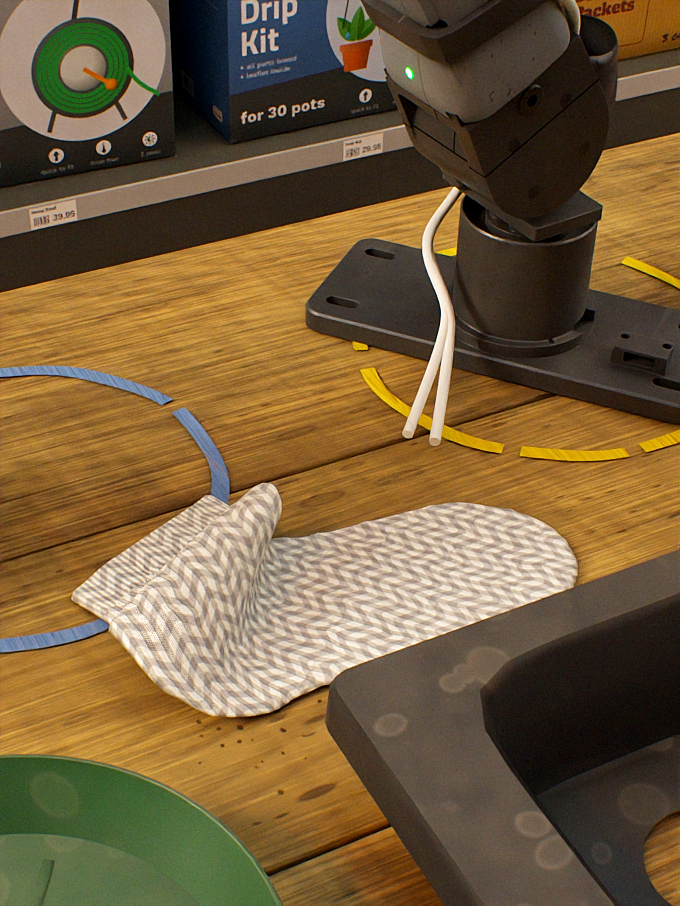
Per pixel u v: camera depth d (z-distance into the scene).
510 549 0.607
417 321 0.719
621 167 0.867
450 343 0.681
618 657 0.512
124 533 0.616
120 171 2.205
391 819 0.457
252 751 0.530
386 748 0.460
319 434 0.669
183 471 0.647
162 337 0.724
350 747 0.473
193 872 0.447
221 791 0.516
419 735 0.465
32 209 2.121
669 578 0.522
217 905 0.440
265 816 0.508
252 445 0.662
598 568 0.607
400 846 0.500
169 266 0.773
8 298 0.747
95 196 2.156
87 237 2.190
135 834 0.457
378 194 2.388
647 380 0.687
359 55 2.289
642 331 0.717
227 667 0.545
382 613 0.576
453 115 0.605
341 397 0.691
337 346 0.722
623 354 0.692
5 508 0.626
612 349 0.705
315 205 2.344
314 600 0.581
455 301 0.713
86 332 0.726
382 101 2.357
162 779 0.519
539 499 0.639
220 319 0.737
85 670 0.557
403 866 0.494
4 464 0.648
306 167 2.294
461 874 0.427
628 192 0.844
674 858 0.499
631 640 0.512
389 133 2.330
